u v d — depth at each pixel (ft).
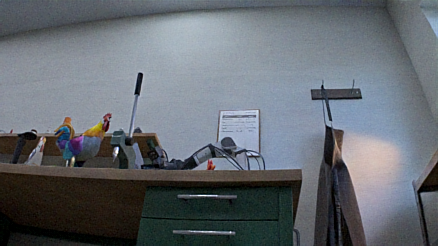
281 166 5.765
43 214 4.705
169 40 8.236
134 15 9.169
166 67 7.637
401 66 6.865
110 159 6.258
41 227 5.255
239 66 7.380
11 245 5.271
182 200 3.406
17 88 7.943
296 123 6.280
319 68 7.082
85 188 3.785
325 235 4.521
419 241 4.551
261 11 8.562
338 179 4.999
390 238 4.684
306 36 7.768
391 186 5.227
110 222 4.576
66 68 8.123
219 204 3.335
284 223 3.126
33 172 3.693
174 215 3.311
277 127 6.276
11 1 8.775
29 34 9.485
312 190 5.411
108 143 5.904
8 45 9.327
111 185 3.651
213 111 6.688
